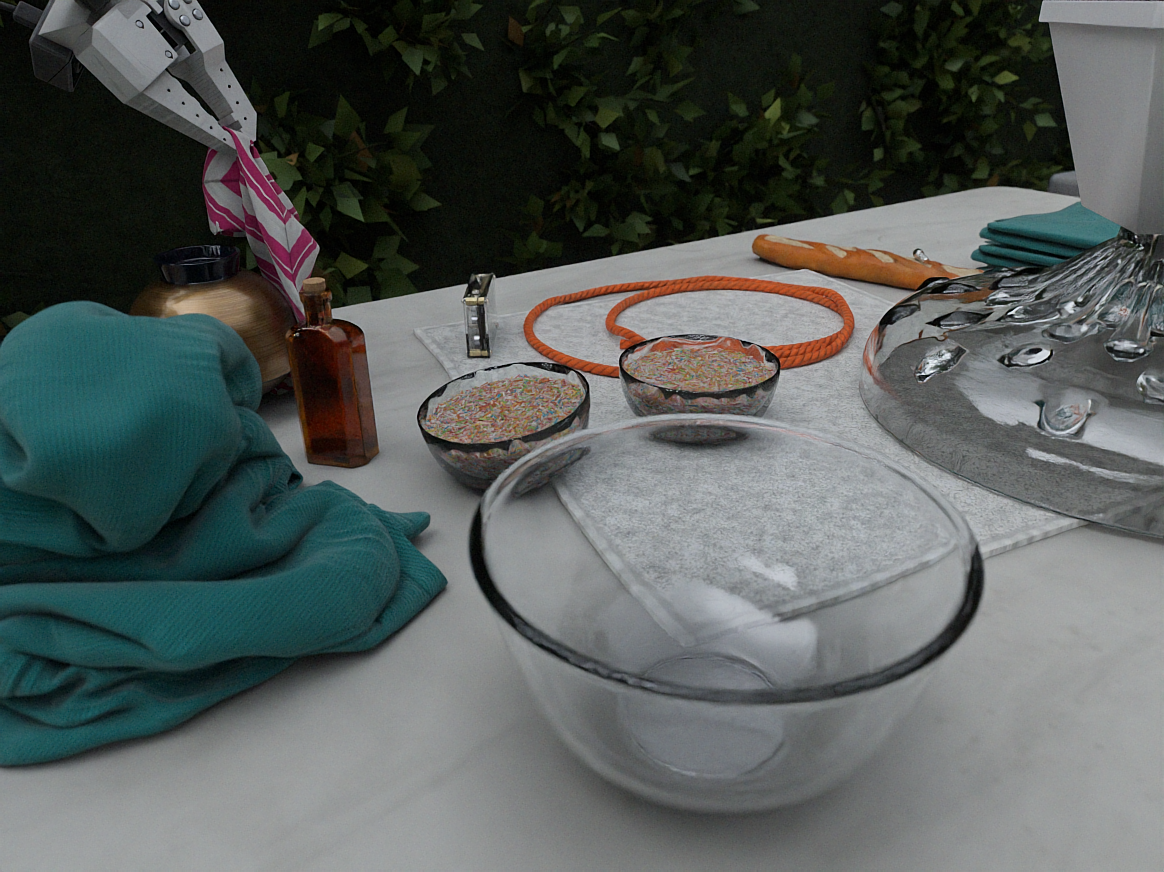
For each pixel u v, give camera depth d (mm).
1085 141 540
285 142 942
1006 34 1632
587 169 1241
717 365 567
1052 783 316
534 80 1139
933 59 1491
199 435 337
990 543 448
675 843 297
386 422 600
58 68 556
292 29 985
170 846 299
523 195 1212
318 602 364
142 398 328
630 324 760
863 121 1478
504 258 1160
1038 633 391
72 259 948
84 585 340
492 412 516
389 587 394
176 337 354
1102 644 383
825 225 1096
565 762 329
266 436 400
